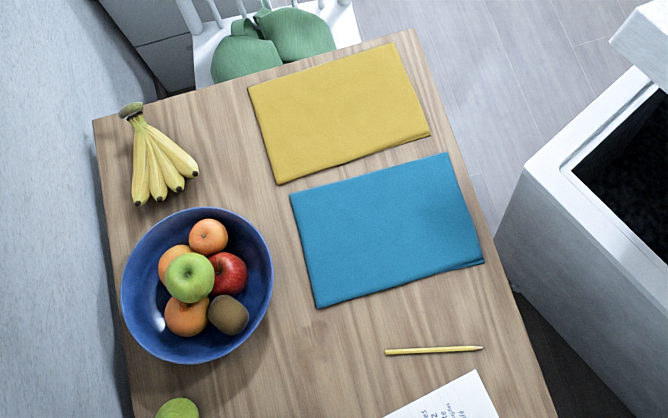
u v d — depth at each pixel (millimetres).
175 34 1964
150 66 2065
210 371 1201
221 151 1362
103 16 1820
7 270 971
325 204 1309
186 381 1195
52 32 1415
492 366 1195
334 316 1233
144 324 1195
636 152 1972
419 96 1401
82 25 1623
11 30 1219
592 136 1334
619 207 1978
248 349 1214
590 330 1642
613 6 2331
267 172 1343
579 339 1773
